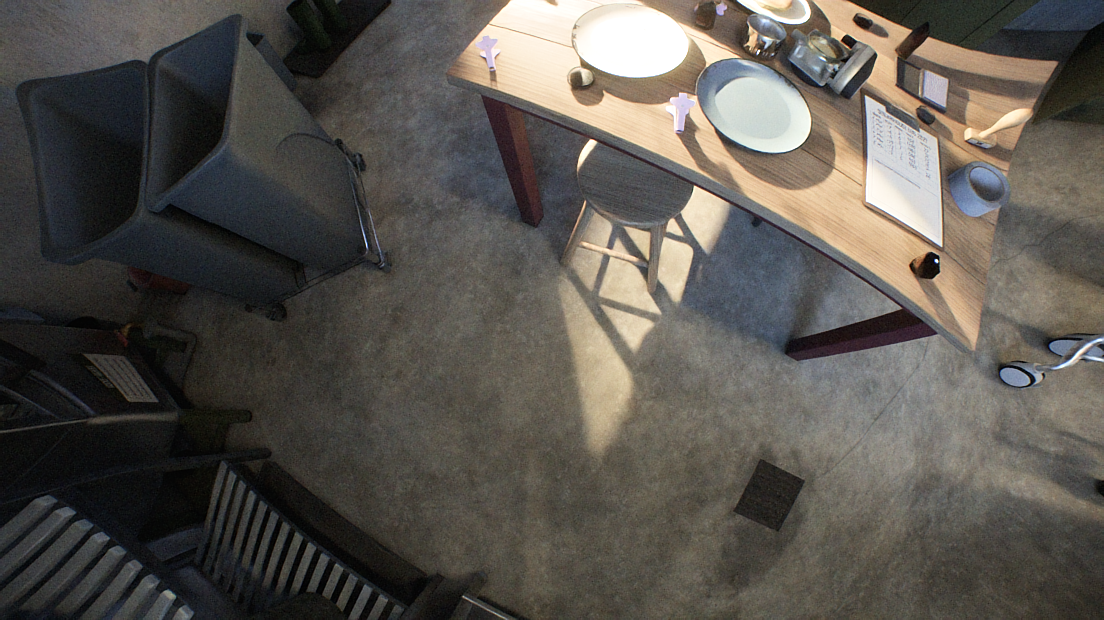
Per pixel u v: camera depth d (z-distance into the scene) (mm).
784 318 1326
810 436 1251
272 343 1423
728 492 1240
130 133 768
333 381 1382
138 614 822
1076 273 1263
